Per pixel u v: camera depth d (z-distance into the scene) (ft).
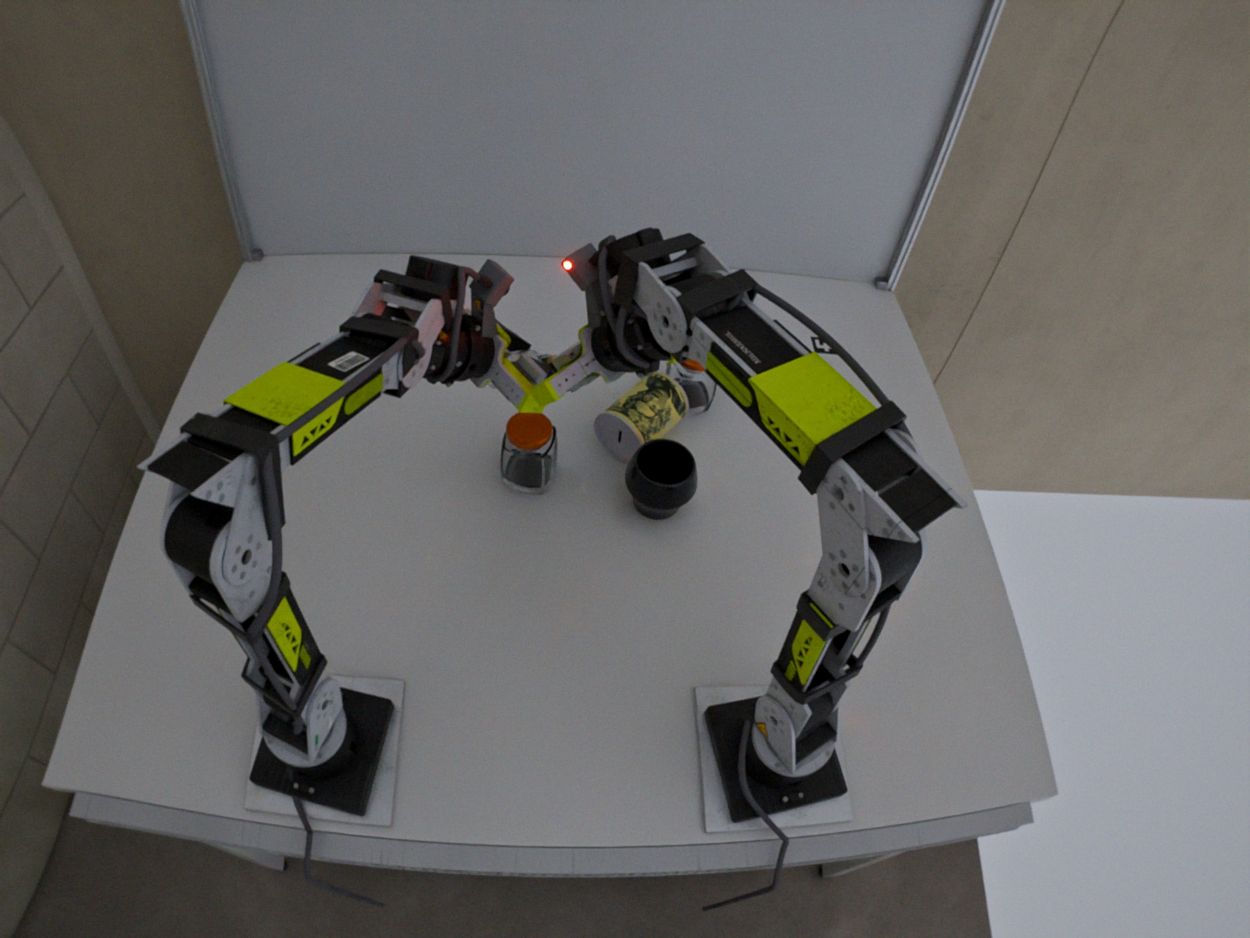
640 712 2.748
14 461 4.018
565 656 2.863
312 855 2.258
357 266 4.233
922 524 1.479
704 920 4.645
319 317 3.926
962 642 3.050
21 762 3.980
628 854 2.411
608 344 2.255
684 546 3.237
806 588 3.161
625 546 3.207
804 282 4.544
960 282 5.150
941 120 3.636
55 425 4.493
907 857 4.998
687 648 2.935
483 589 3.008
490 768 2.551
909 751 2.719
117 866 4.247
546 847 2.420
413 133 3.684
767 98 3.590
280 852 2.298
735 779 2.537
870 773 2.654
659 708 2.765
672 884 4.803
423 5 3.079
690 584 3.121
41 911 3.990
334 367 1.838
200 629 2.722
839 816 2.513
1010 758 2.709
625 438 3.381
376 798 2.398
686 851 2.434
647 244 2.055
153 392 5.831
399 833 2.354
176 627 2.708
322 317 3.927
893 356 4.195
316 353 1.882
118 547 2.890
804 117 3.678
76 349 4.698
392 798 2.408
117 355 5.339
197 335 5.339
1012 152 4.198
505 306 4.105
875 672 2.933
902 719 2.806
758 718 2.394
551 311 4.112
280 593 1.711
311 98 3.429
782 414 1.656
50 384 4.392
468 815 2.431
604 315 2.282
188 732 2.446
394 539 3.107
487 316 2.375
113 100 3.615
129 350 5.392
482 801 2.470
